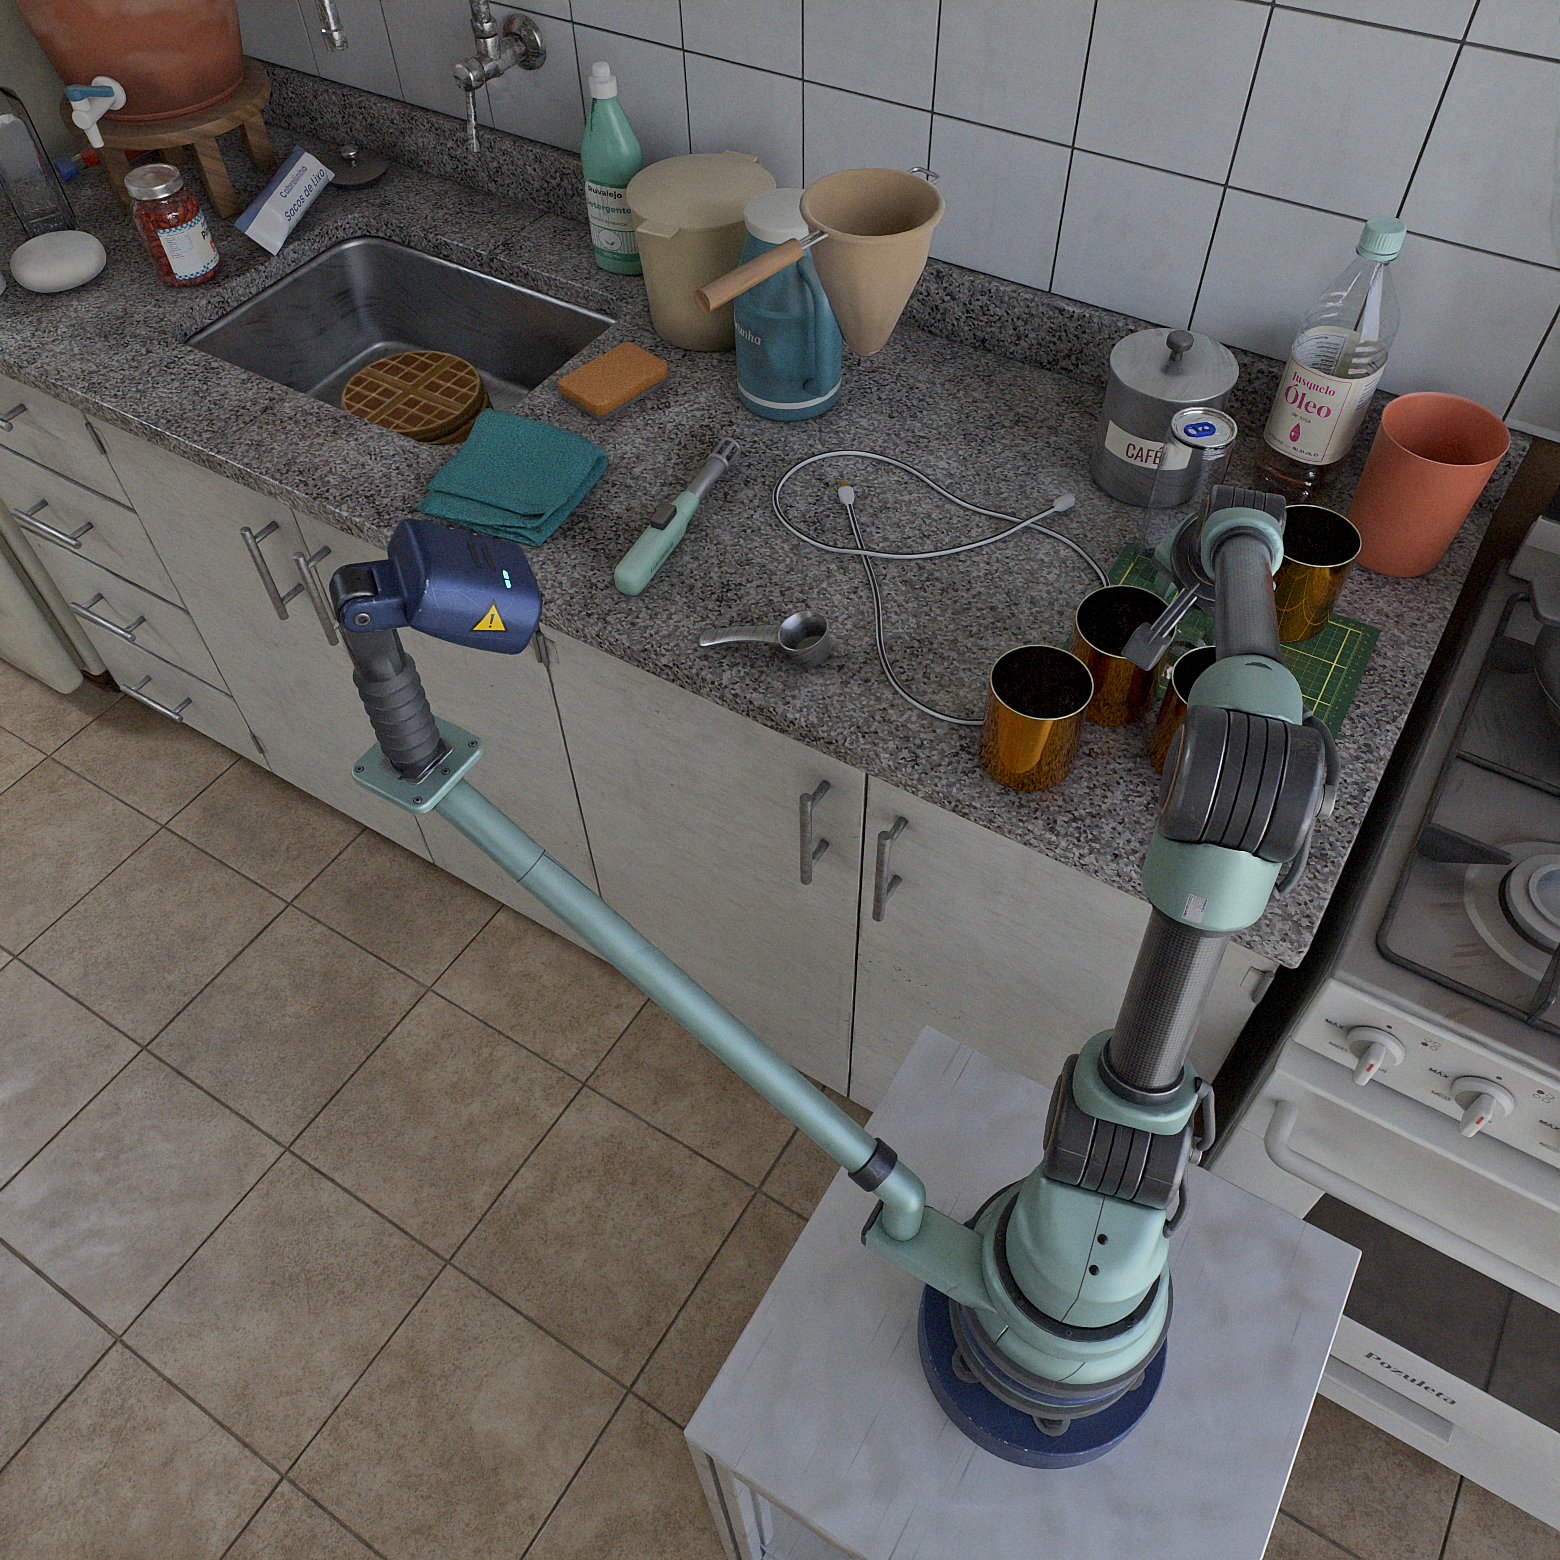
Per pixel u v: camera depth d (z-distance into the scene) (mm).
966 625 1164
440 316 1712
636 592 1189
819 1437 917
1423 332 1176
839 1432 919
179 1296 1669
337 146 1776
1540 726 1107
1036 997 1268
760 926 1495
